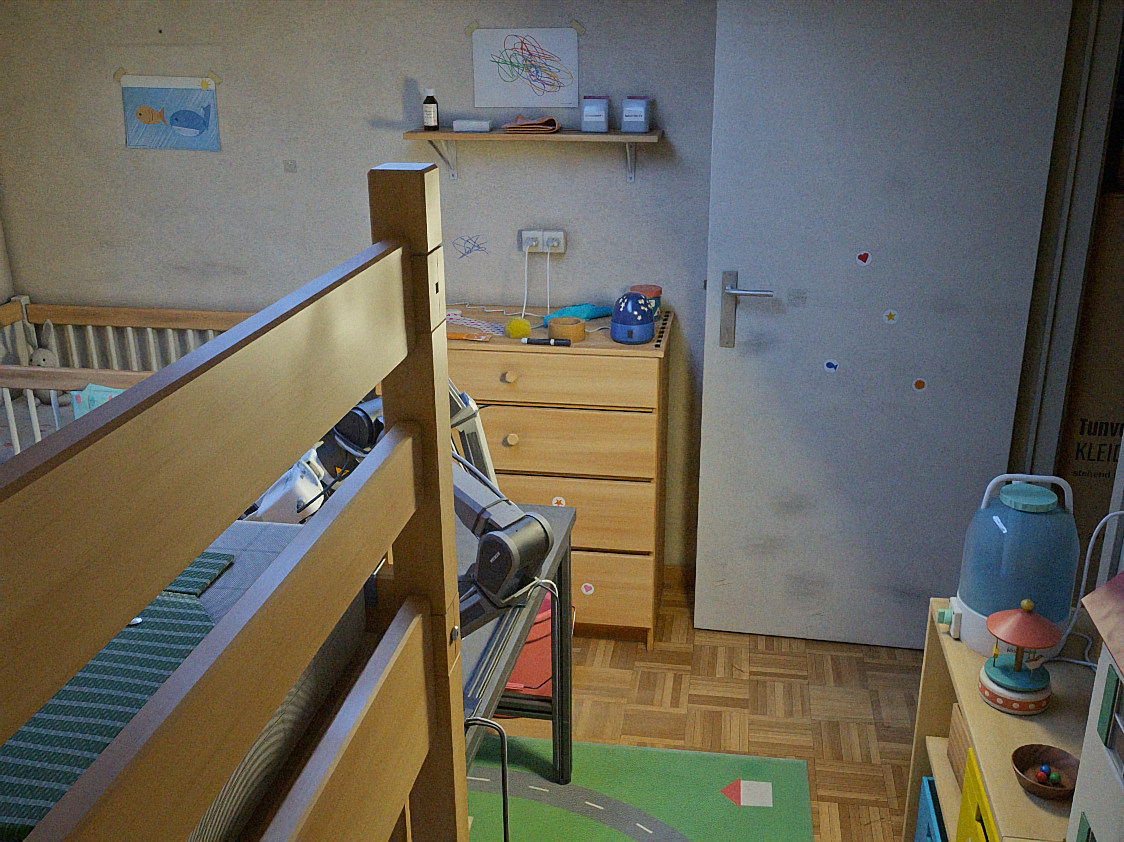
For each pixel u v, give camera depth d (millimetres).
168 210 3381
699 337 3255
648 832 2442
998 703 1759
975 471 2937
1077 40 2597
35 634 407
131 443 466
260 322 603
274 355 605
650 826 2460
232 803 689
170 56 3218
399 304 821
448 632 965
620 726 2819
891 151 2708
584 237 3208
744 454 3045
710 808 2515
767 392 2973
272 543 874
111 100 3291
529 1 3012
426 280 852
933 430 2921
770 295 2825
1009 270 2749
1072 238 2747
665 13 2968
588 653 3145
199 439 525
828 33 2645
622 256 3210
